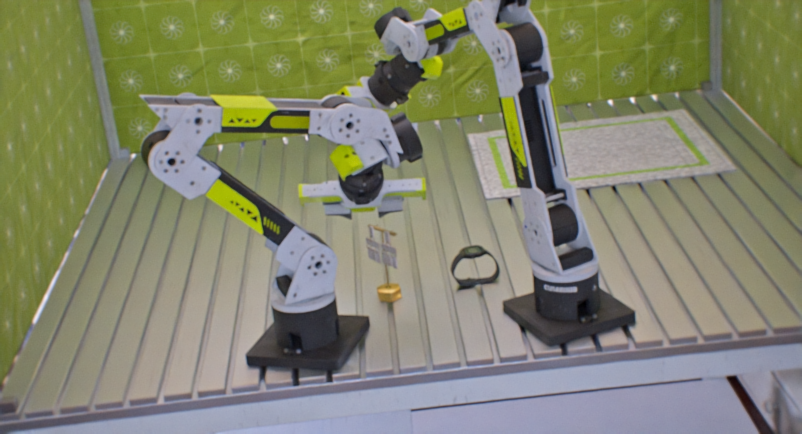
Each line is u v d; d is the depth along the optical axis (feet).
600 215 7.583
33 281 7.059
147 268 7.463
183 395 6.062
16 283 6.746
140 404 6.070
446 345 6.208
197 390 6.072
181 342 6.541
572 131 8.844
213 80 9.267
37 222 7.269
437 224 7.677
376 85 7.024
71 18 8.702
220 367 6.248
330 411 6.160
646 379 6.161
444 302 6.641
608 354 6.070
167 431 6.163
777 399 10.165
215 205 8.293
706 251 6.882
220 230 7.886
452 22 6.332
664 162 8.115
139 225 8.106
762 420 10.920
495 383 6.140
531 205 6.197
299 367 6.149
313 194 6.388
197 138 5.729
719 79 9.340
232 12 9.100
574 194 6.187
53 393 6.195
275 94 9.320
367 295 6.816
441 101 9.384
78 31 8.860
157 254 7.640
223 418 6.151
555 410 9.877
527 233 6.264
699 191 7.658
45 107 7.740
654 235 7.141
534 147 6.257
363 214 7.883
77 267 7.586
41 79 7.728
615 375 6.148
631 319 6.219
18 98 7.190
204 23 9.120
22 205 7.016
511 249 7.168
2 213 6.645
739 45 8.834
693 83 9.410
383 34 6.957
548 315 6.235
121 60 9.193
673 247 6.971
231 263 7.400
